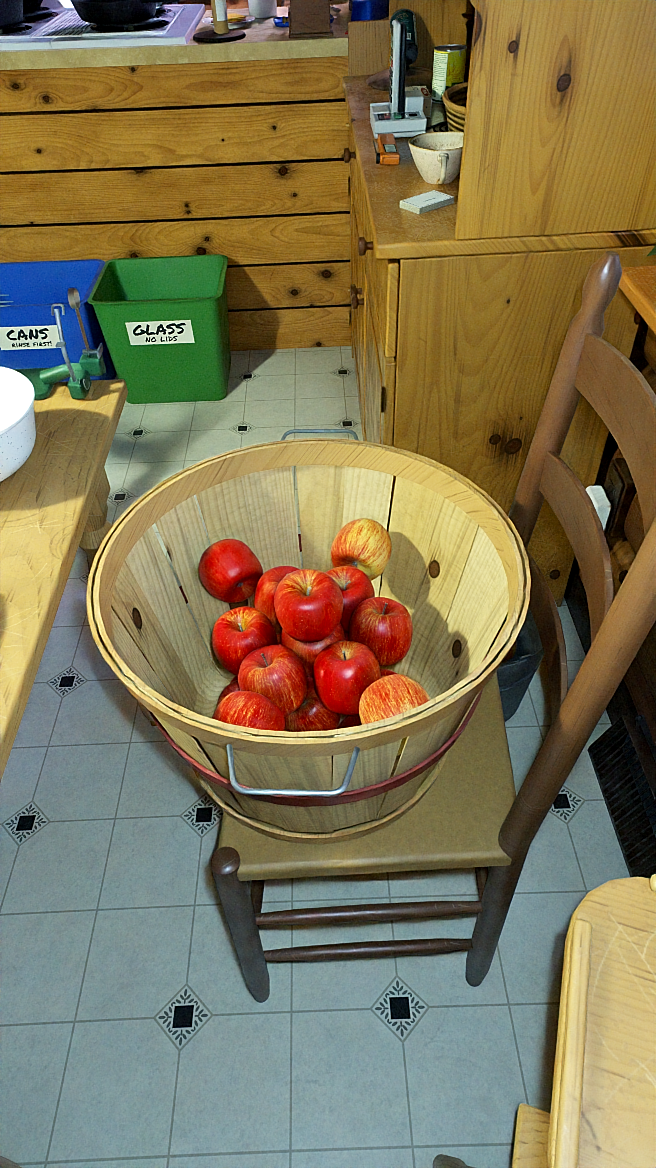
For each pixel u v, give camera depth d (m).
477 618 0.879
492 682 1.028
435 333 1.261
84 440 0.961
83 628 1.749
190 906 1.270
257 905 1.089
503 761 0.937
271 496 0.970
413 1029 1.126
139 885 1.299
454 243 1.160
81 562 1.919
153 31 2.168
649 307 0.955
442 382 1.326
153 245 2.472
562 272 1.196
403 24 1.512
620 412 0.689
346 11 2.442
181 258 2.453
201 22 2.388
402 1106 1.059
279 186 2.356
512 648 1.513
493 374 1.317
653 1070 0.446
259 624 0.839
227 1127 1.049
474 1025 1.127
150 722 1.509
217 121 2.231
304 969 1.191
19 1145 1.046
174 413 2.435
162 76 2.153
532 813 0.782
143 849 1.347
